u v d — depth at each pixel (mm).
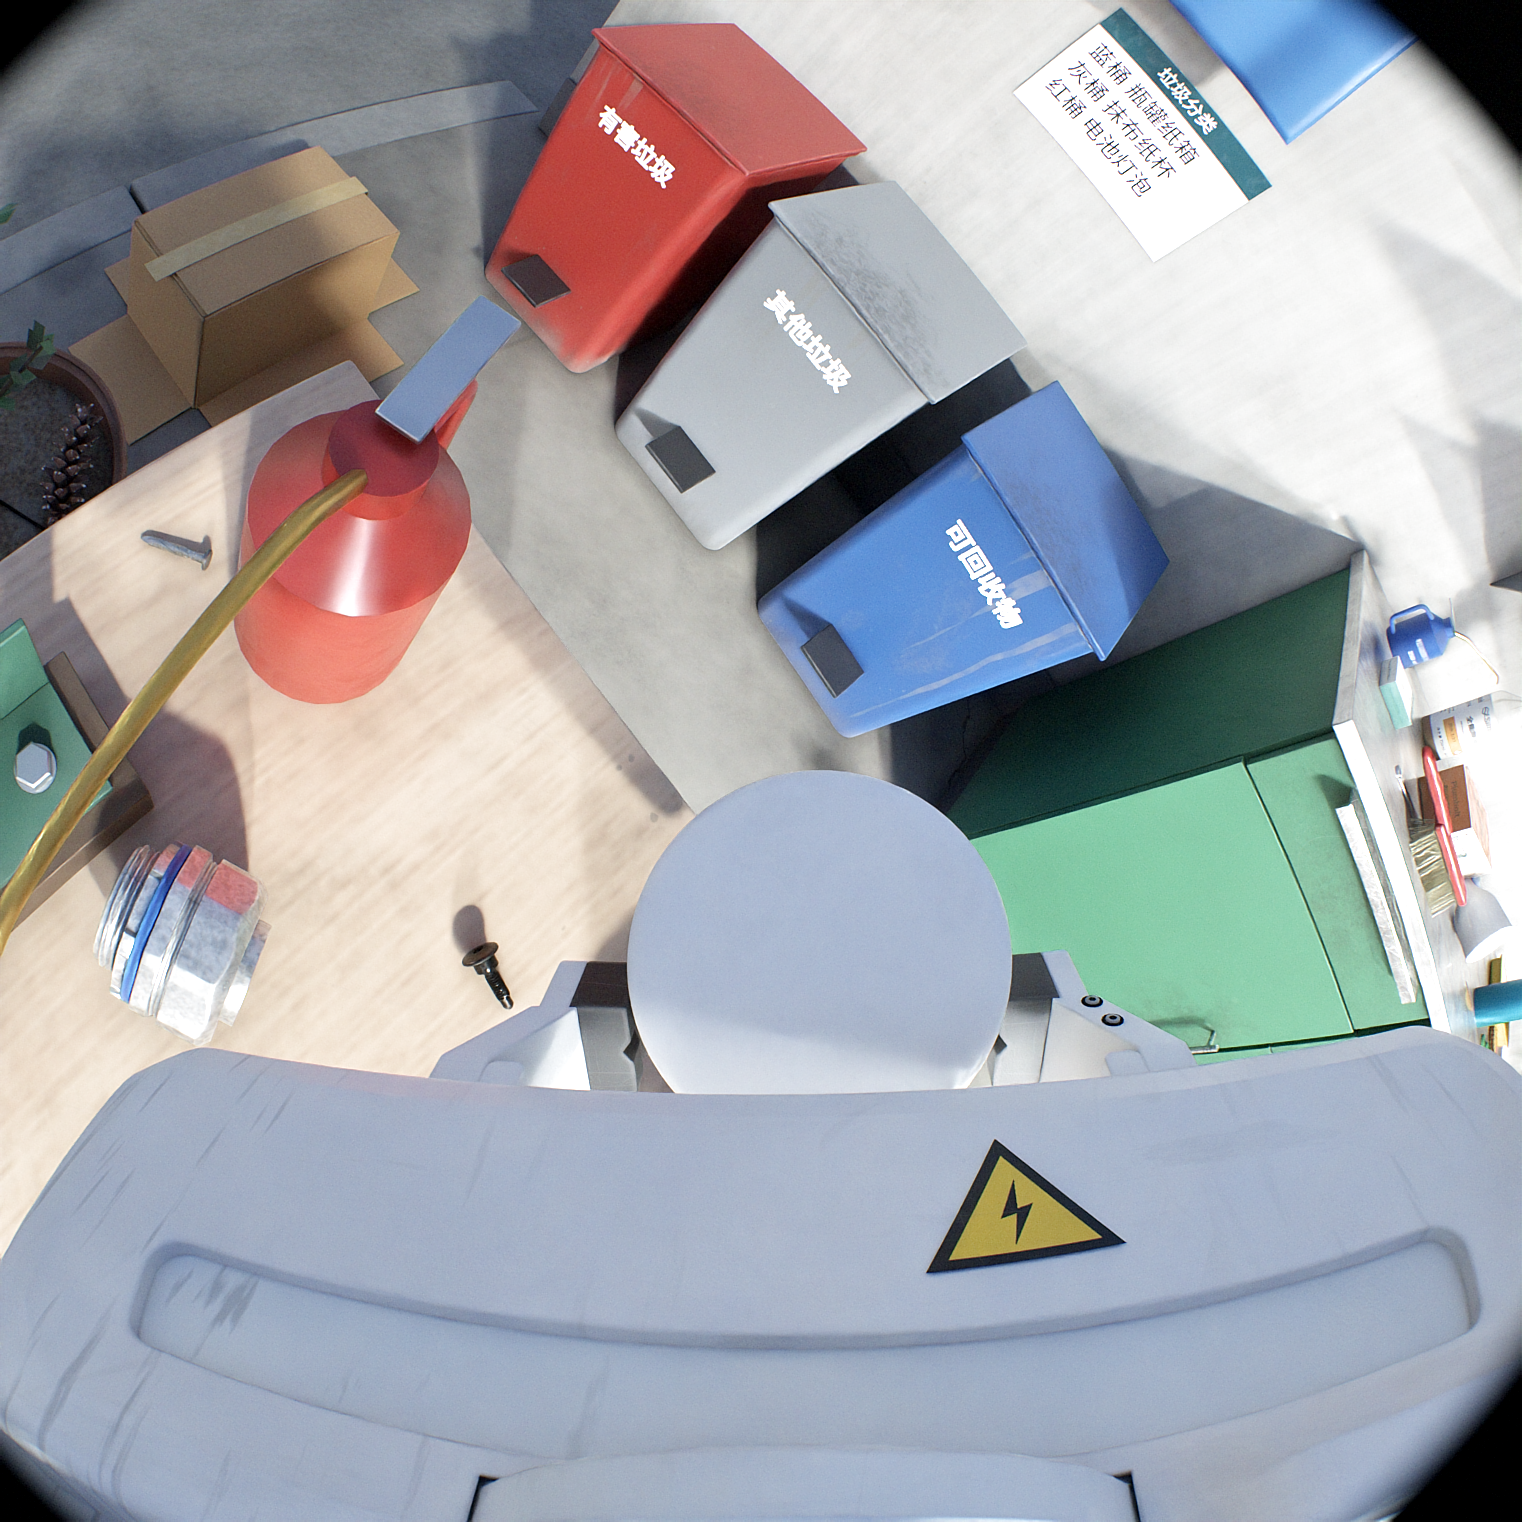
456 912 318
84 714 237
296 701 303
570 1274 77
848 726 1593
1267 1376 56
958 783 1731
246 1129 95
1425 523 1066
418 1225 83
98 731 239
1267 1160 80
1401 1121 79
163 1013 216
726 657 1533
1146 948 1327
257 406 316
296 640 255
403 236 1383
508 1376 67
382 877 306
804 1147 94
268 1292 73
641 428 1472
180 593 285
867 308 1064
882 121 1246
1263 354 1110
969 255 1331
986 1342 68
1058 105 1049
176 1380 57
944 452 1620
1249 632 1305
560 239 1297
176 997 214
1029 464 1167
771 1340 70
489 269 1435
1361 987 1067
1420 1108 79
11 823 212
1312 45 660
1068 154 1099
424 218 1416
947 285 1201
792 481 1342
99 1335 59
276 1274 75
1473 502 982
